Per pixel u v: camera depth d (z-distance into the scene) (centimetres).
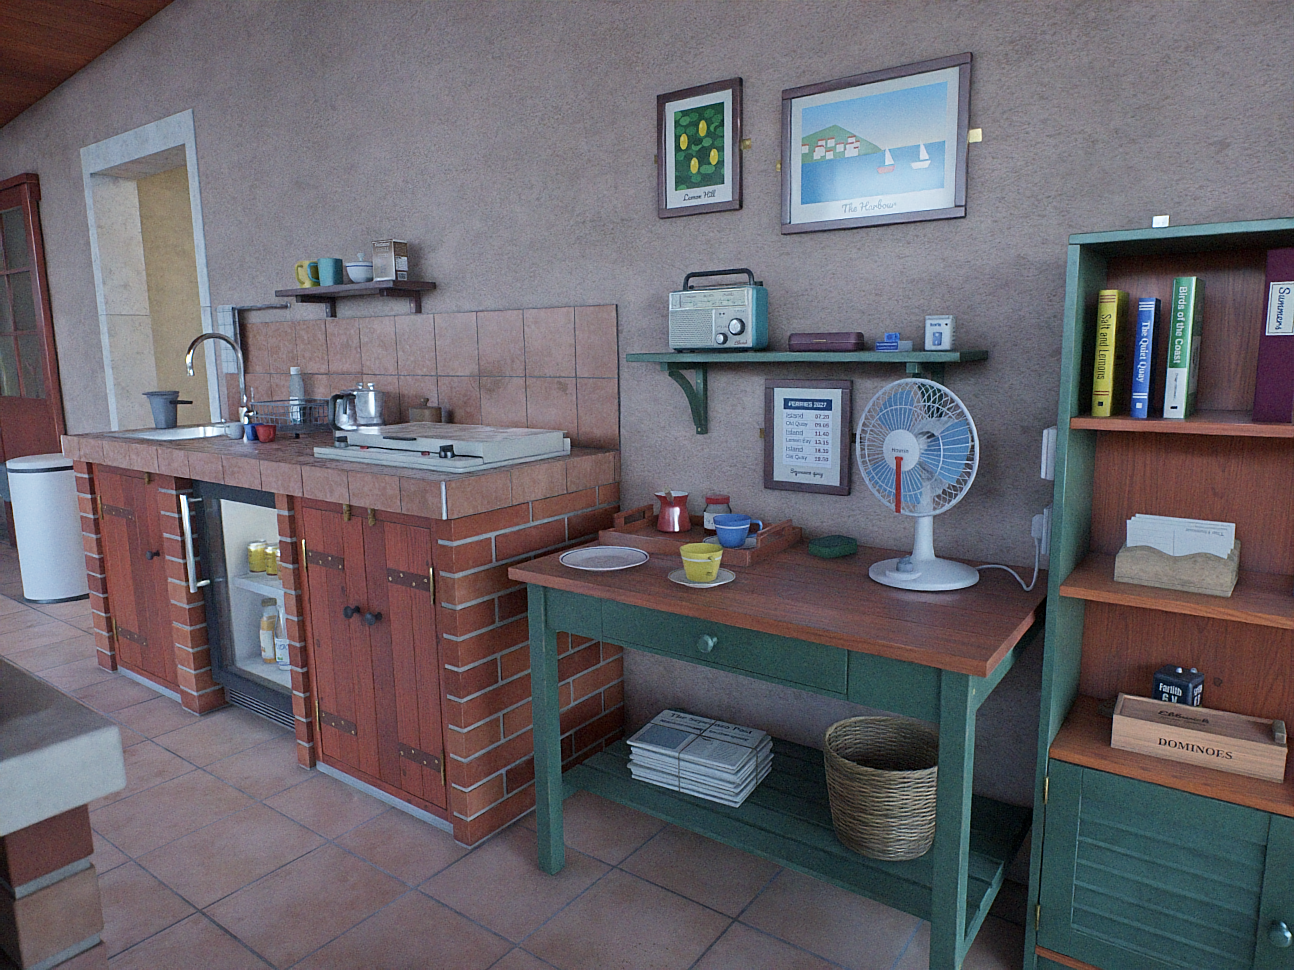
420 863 199.2
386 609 213.8
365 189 288.2
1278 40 142.5
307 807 224.3
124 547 301.6
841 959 166.0
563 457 225.3
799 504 207.7
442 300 273.1
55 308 453.5
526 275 250.2
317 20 291.0
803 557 188.8
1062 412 142.7
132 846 207.6
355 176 290.4
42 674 319.9
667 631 165.2
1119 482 165.1
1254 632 155.3
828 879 159.9
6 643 354.7
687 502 227.3
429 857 201.5
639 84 218.2
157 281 473.2
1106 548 168.0
